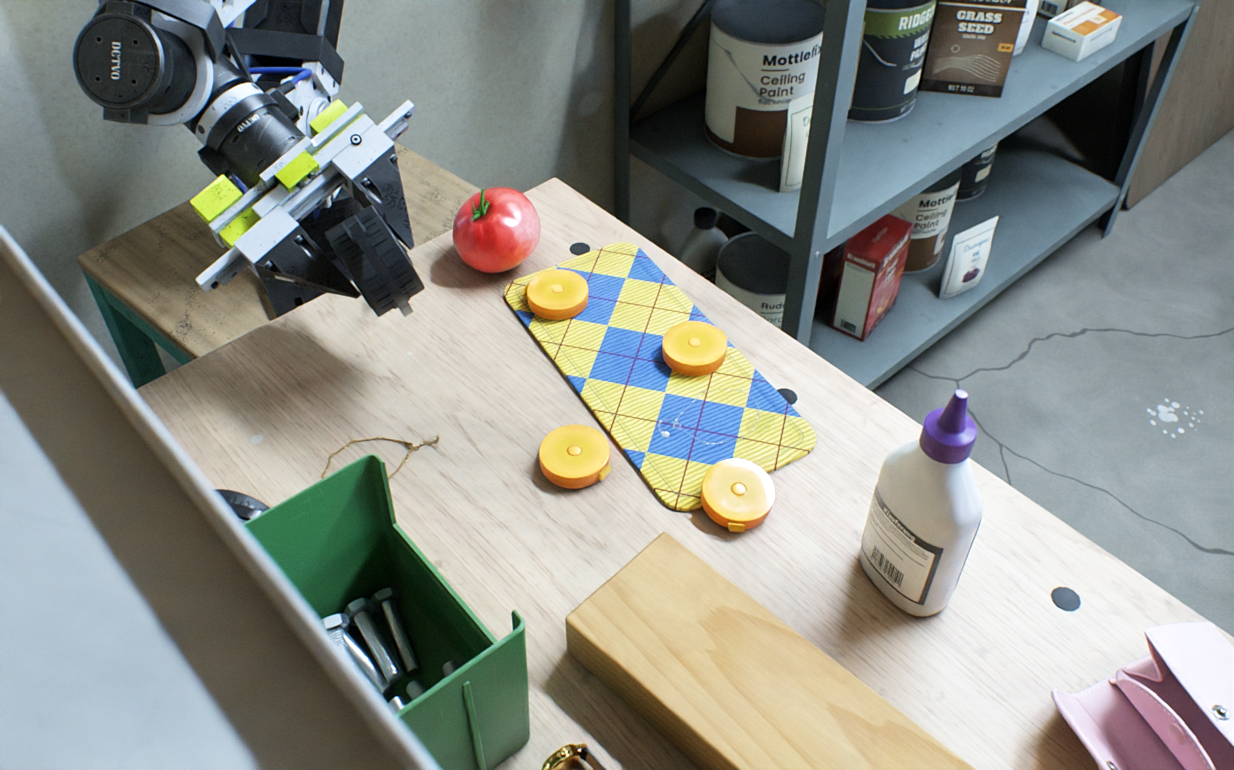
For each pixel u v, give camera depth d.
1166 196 2.488
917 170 1.616
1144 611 0.693
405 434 0.800
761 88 1.551
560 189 1.018
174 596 0.202
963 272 2.010
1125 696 0.645
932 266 2.122
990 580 0.709
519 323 0.886
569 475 0.754
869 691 0.612
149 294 1.007
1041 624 0.686
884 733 0.594
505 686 0.565
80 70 0.699
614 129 1.698
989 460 1.926
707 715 0.602
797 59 1.525
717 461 0.776
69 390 0.240
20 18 1.027
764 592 0.703
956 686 0.655
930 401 2.028
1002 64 1.720
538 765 0.620
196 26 0.721
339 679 0.184
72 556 0.209
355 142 0.791
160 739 0.182
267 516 0.594
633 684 0.622
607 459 0.765
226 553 0.209
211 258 1.044
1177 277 2.283
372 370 0.847
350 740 0.182
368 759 0.180
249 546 0.194
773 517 0.746
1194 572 1.757
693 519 0.744
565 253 0.950
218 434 0.800
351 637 0.663
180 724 0.184
